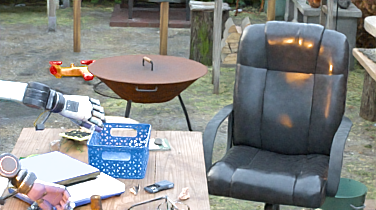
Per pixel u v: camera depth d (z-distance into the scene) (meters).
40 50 8.456
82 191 2.885
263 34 4.239
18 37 8.971
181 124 6.402
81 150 3.436
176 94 5.895
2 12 10.215
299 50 4.188
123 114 6.587
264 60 4.250
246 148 4.253
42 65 7.907
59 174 2.865
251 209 4.961
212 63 7.444
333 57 4.148
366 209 4.870
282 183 3.828
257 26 4.265
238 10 10.722
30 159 2.988
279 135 4.255
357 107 6.958
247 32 4.265
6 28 9.373
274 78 4.258
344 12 7.927
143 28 9.575
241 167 3.942
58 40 8.892
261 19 10.277
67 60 8.111
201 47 8.059
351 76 7.887
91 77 7.345
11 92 2.862
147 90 5.606
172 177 3.194
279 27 4.212
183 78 5.769
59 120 6.396
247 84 4.251
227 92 7.253
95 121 2.918
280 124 4.245
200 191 3.076
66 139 3.476
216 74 7.145
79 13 8.342
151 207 2.927
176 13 10.180
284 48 4.206
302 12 8.007
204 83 7.497
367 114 6.632
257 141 4.295
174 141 3.576
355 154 5.896
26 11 10.261
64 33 9.215
